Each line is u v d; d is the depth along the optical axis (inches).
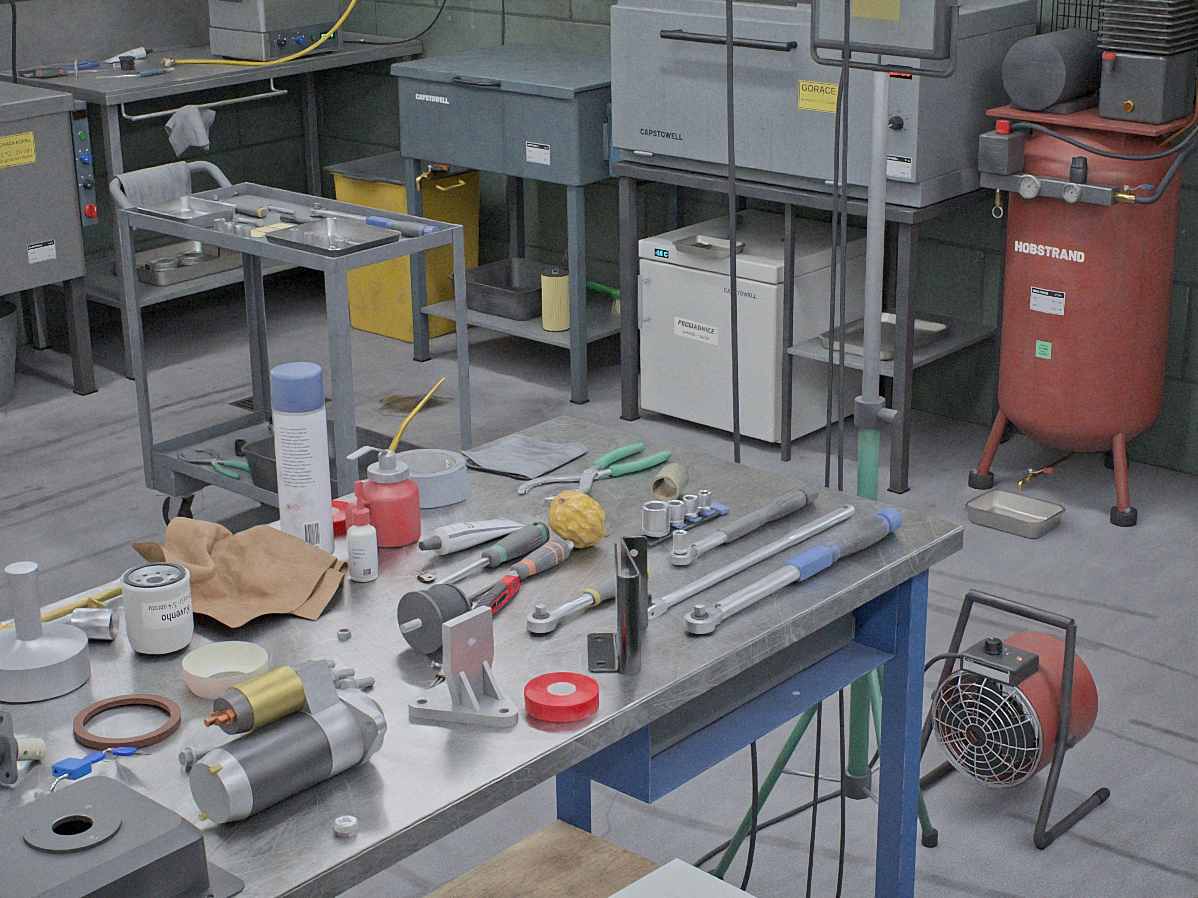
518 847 120.20
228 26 244.90
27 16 239.75
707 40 194.18
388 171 245.75
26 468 207.83
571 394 225.47
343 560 97.00
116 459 210.04
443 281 249.49
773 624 89.26
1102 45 178.59
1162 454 202.35
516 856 119.24
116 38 249.89
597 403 225.32
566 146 215.13
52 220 221.88
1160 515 190.57
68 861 65.92
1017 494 191.52
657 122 204.34
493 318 234.05
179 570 87.42
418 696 82.01
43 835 67.22
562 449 110.47
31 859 66.07
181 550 94.27
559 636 88.40
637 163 210.03
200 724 80.95
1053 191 178.93
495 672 85.08
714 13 197.44
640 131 206.17
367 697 77.07
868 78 185.69
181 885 68.05
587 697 81.08
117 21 249.46
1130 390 185.96
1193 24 177.08
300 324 257.86
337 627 89.65
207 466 184.61
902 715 102.61
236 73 236.17
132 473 205.92
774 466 205.00
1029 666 133.78
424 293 239.10
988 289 210.97
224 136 267.30
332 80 272.51
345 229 171.49
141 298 235.22
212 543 93.58
